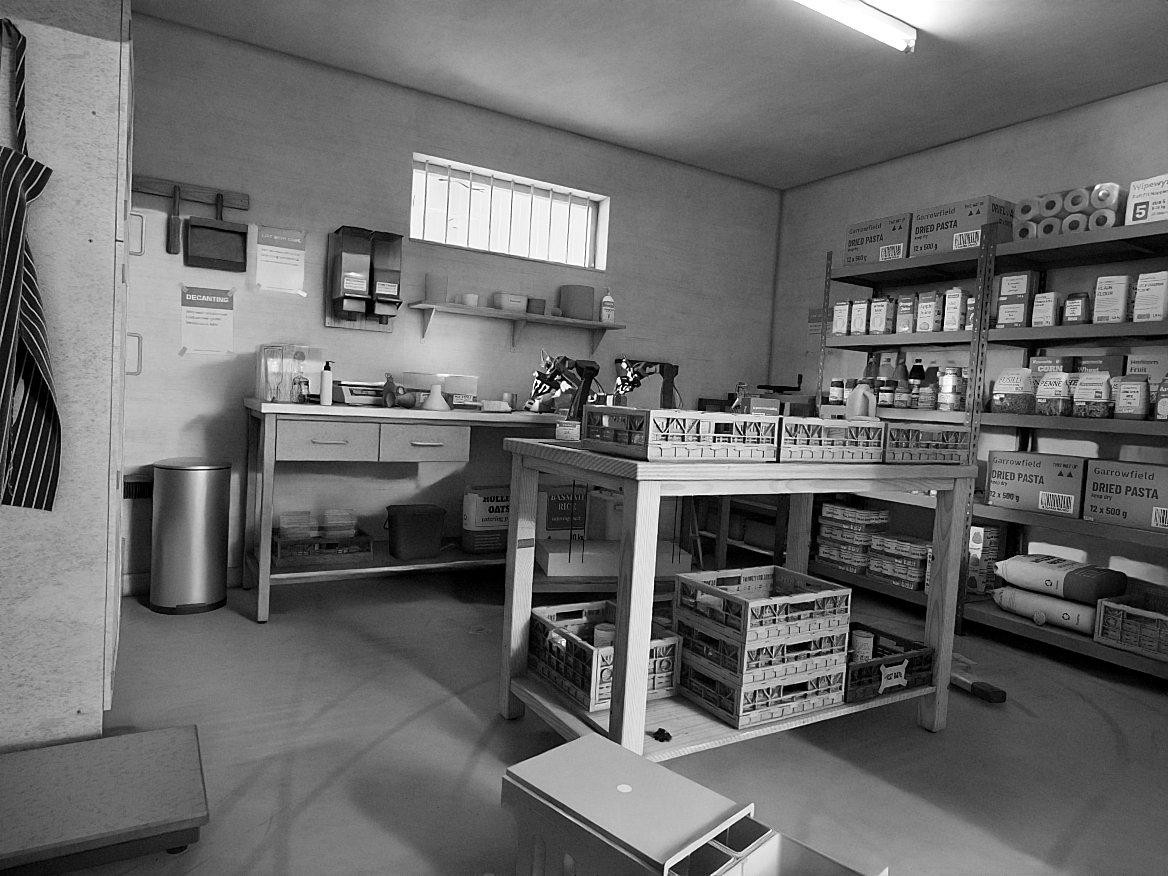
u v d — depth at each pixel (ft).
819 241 15.660
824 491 6.466
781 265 16.588
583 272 14.146
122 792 5.163
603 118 12.976
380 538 12.513
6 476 5.951
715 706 6.448
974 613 10.962
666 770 4.794
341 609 10.589
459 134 12.680
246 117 10.983
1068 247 10.574
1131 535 9.245
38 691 6.174
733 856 3.982
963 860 5.460
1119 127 10.839
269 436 9.622
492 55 10.808
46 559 6.132
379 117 11.972
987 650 10.518
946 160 13.194
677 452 5.562
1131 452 10.601
